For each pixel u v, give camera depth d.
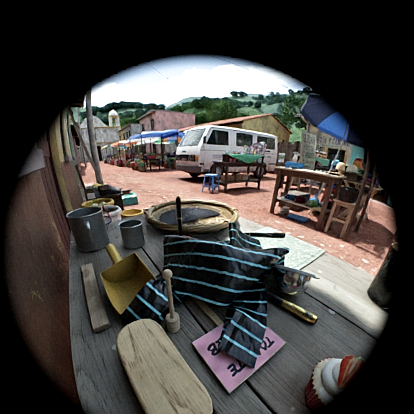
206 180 6.531
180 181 6.245
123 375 0.200
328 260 0.435
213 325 0.269
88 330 0.253
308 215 3.088
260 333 0.242
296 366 0.210
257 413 0.166
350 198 1.999
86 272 0.360
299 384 0.189
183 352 0.231
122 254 0.451
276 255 0.304
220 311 0.293
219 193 4.492
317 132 6.113
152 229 0.594
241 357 0.211
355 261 1.747
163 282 0.296
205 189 4.958
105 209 1.841
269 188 5.352
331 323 0.266
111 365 0.210
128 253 0.456
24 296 0.226
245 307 0.286
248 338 0.234
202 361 0.221
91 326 0.260
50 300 0.336
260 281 0.332
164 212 0.723
